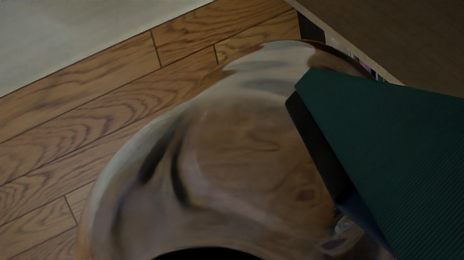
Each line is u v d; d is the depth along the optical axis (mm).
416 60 1044
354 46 1092
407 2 1148
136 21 195
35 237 1341
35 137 1233
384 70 1043
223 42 1310
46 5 181
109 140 1306
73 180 1315
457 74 1008
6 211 1282
